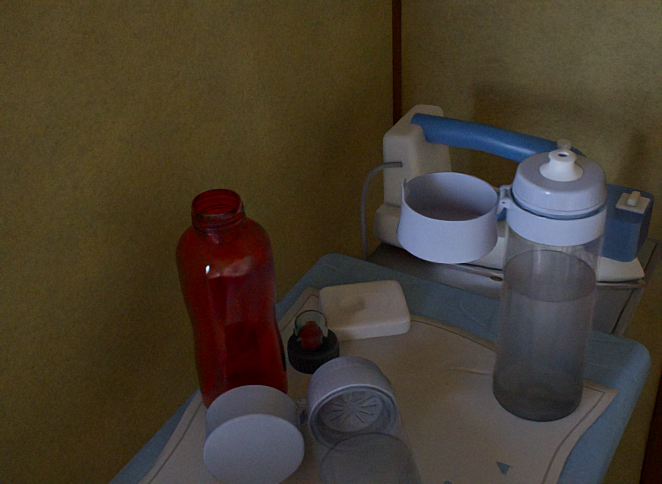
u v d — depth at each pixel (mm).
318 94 1046
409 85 1203
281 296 1089
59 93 706
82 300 788
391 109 1221
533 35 1084
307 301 940
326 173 1109
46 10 674
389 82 1196
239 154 938
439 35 1145
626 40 1033
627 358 856
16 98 671
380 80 1172
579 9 1042
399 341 887
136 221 823
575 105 1103
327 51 1039
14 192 692
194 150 871
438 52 1158
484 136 951
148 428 920
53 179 723
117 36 744
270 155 990
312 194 1092
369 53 1128
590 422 794
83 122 736
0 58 649
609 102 1080
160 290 880
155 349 897
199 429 809
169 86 816
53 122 708
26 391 756
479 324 903
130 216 815
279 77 967
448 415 809
